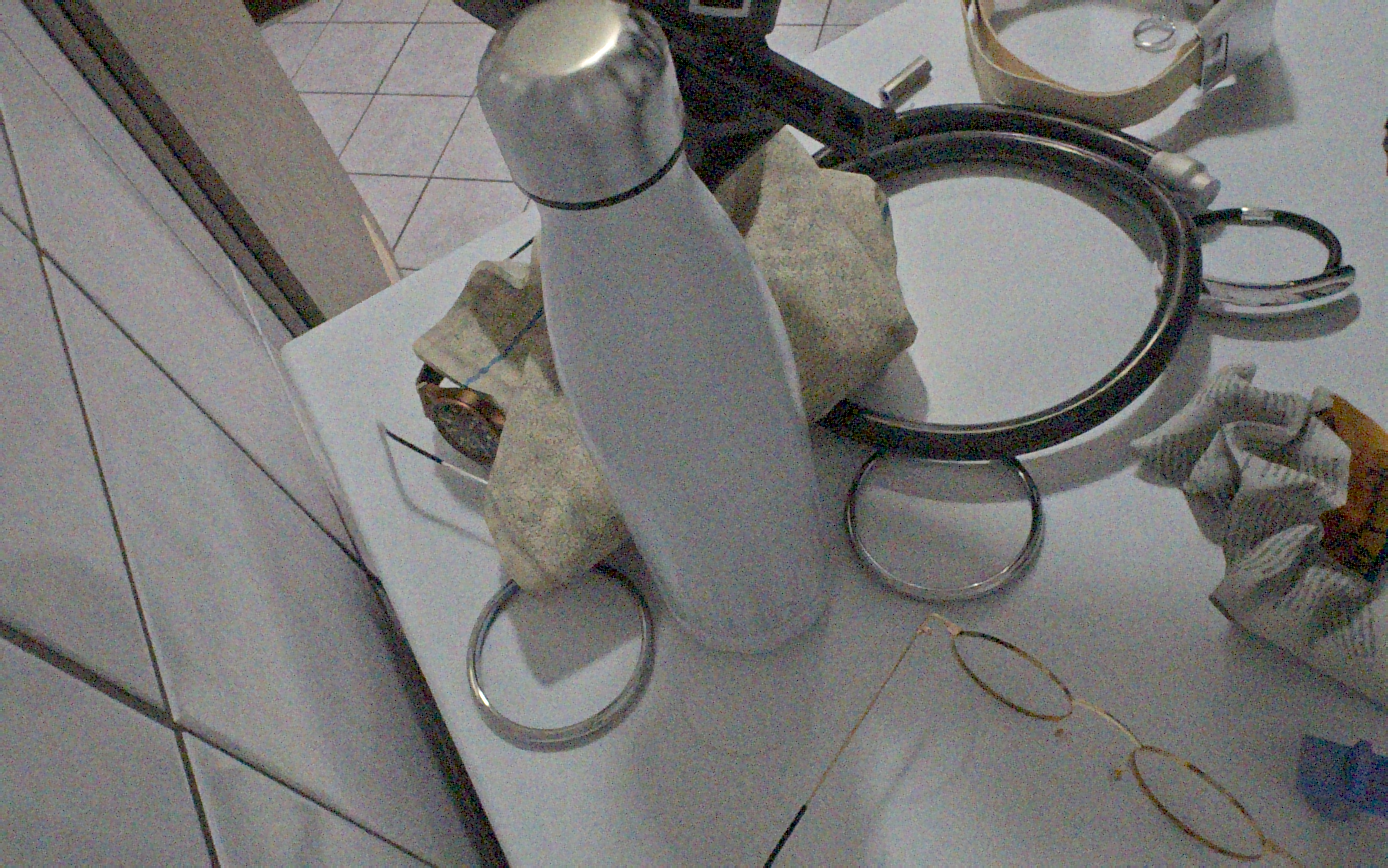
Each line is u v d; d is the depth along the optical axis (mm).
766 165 477
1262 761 377
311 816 317
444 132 1981
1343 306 465
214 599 343
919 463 464
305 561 478
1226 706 389
